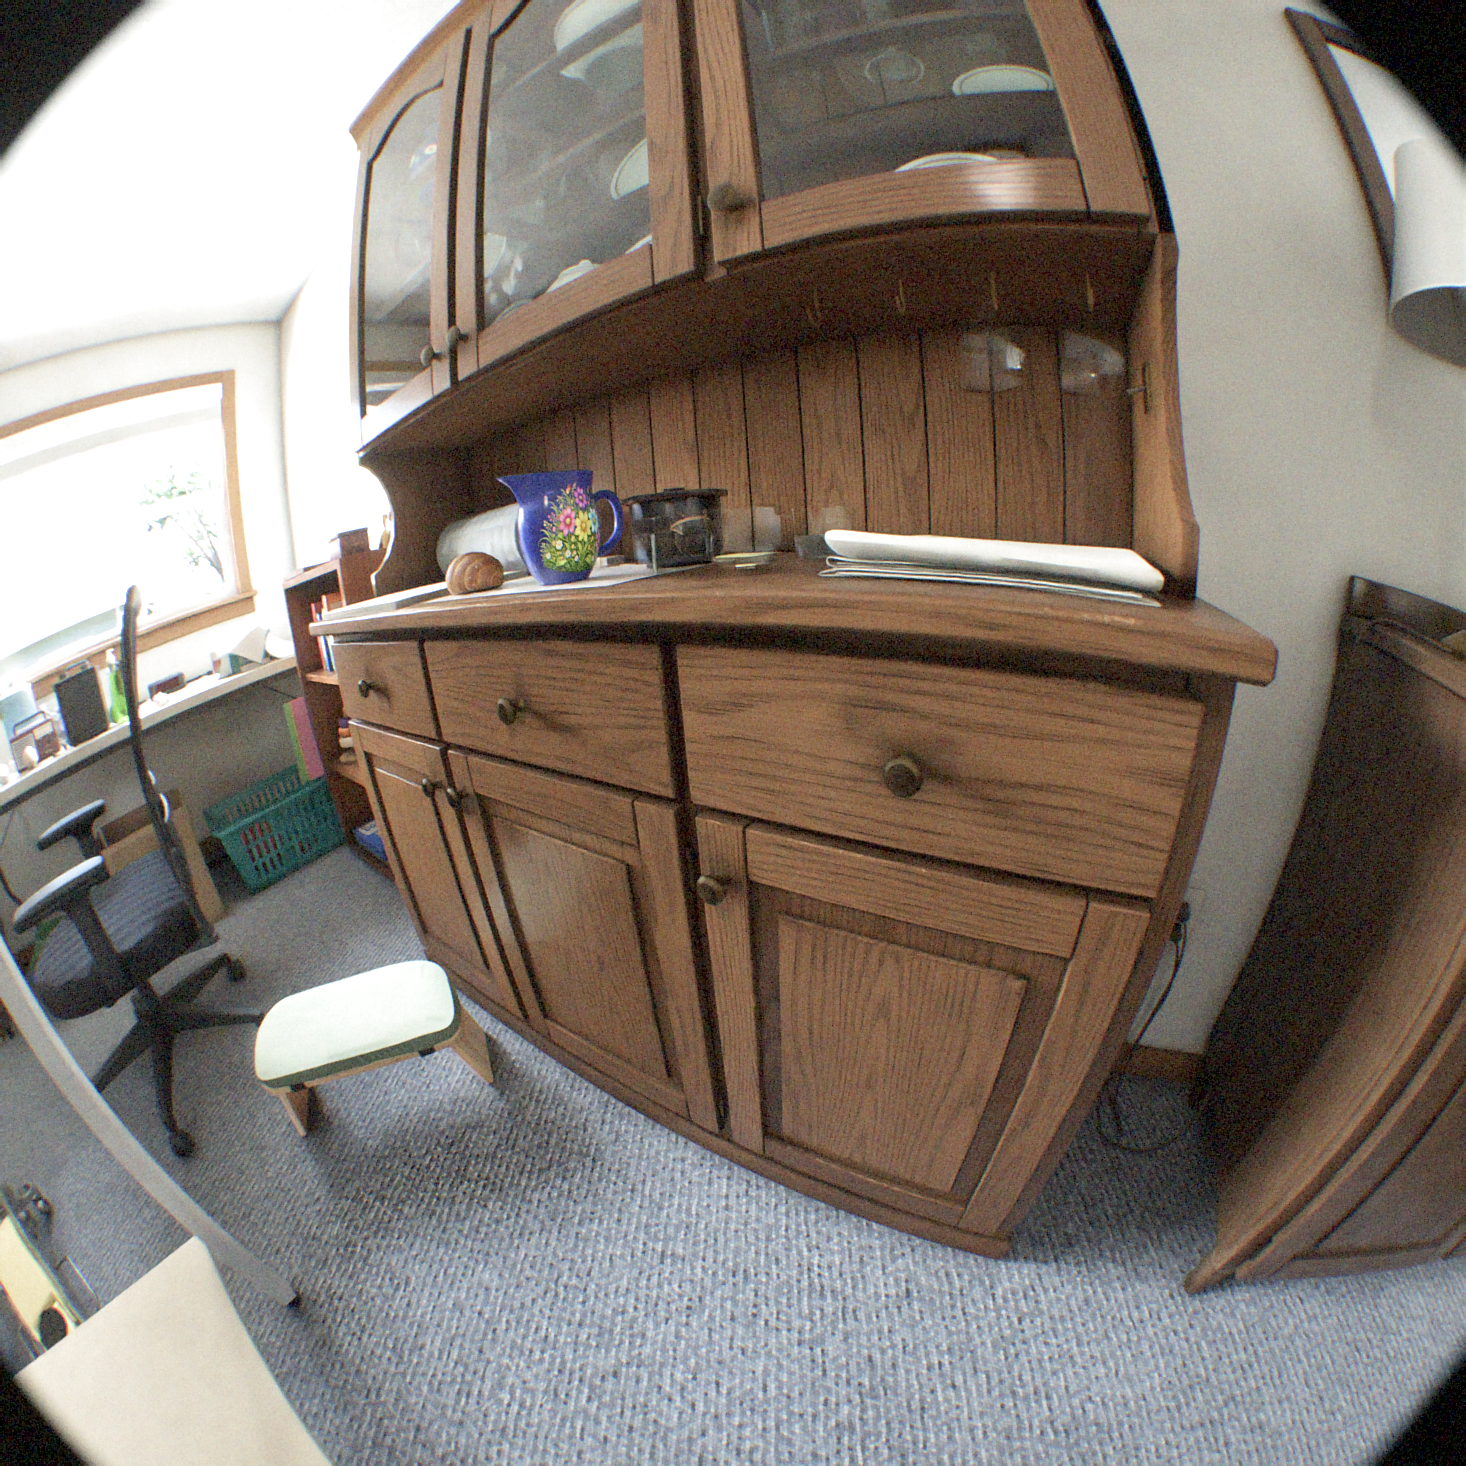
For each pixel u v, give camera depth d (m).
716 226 0.412
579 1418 0.410
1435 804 0.230
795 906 0.531
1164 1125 0.691
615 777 0.585
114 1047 0.792
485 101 0.445
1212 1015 0.701
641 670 0.515
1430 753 0.243
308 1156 0.729
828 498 0.769
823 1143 0.644
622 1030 0.792
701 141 0.387
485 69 0.410
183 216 0.604
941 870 0.429
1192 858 0.324
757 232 0.398
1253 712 0.557
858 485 0.739
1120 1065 0.820
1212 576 0.540
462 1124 0.866
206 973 1.005
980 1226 0.551
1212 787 0.303
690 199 0.410
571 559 0.591
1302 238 0.254
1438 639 0.291
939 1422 0.374
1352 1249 0.215
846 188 0.342
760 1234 0.688
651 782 0.559
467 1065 1.000
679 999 0.673
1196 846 0.320
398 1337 0.467
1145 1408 0.280
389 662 0.794
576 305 0.522
